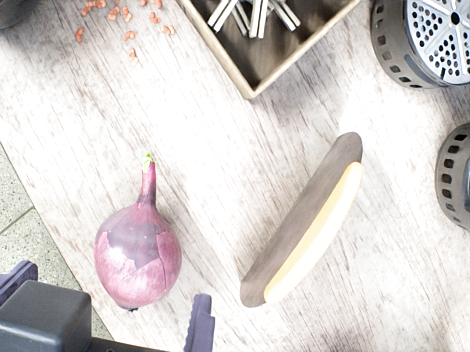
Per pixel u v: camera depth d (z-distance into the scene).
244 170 0.367
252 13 0.321
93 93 0.350
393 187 0.380
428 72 0.319
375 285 0.389
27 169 0.351
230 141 0.363
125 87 0.351
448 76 0.301
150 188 0.324
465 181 0.333
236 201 0.369
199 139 0.361
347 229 0.380
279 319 0.384
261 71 0.355
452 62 0.299
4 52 0.339
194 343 0.203
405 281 0.392
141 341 0.376
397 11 0.303
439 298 0.397
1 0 0.255
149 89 0.353
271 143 0.366
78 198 0.358
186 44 0.352
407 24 0.290
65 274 1.246
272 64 0.355
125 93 0.352
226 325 0.381
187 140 0.360
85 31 0.343
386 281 0.390
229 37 0.350
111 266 0.293
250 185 0.369
